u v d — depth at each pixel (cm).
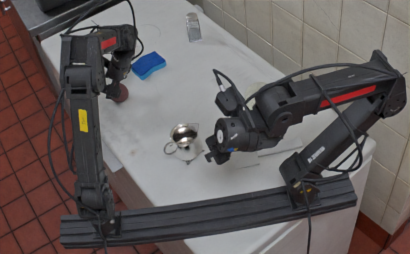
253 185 110.0
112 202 91.1
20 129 222.1
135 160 115.3
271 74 142.4
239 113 80.1
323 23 141.2
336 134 91.8
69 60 89.5
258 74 142.5
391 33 120.7
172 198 106.4
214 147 87.3
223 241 97.2
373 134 145.6
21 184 193.5
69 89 88.1
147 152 117.7
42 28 162.4
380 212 163.0
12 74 256.6
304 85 80.9
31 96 242.6
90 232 92.9
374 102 89.1
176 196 106.9
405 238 177.1
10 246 163.7
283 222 101.2
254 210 100.1
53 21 164.8
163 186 109.1
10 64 263.9
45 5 165.2
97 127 90.8
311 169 92.2
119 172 134.5
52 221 179.1
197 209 100.7
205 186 109.6
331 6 134.9
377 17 122.2
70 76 88.4
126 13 168.3
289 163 95.4
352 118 91.2
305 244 120.0
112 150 118.6
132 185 123.6
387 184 151.6
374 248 174.2
